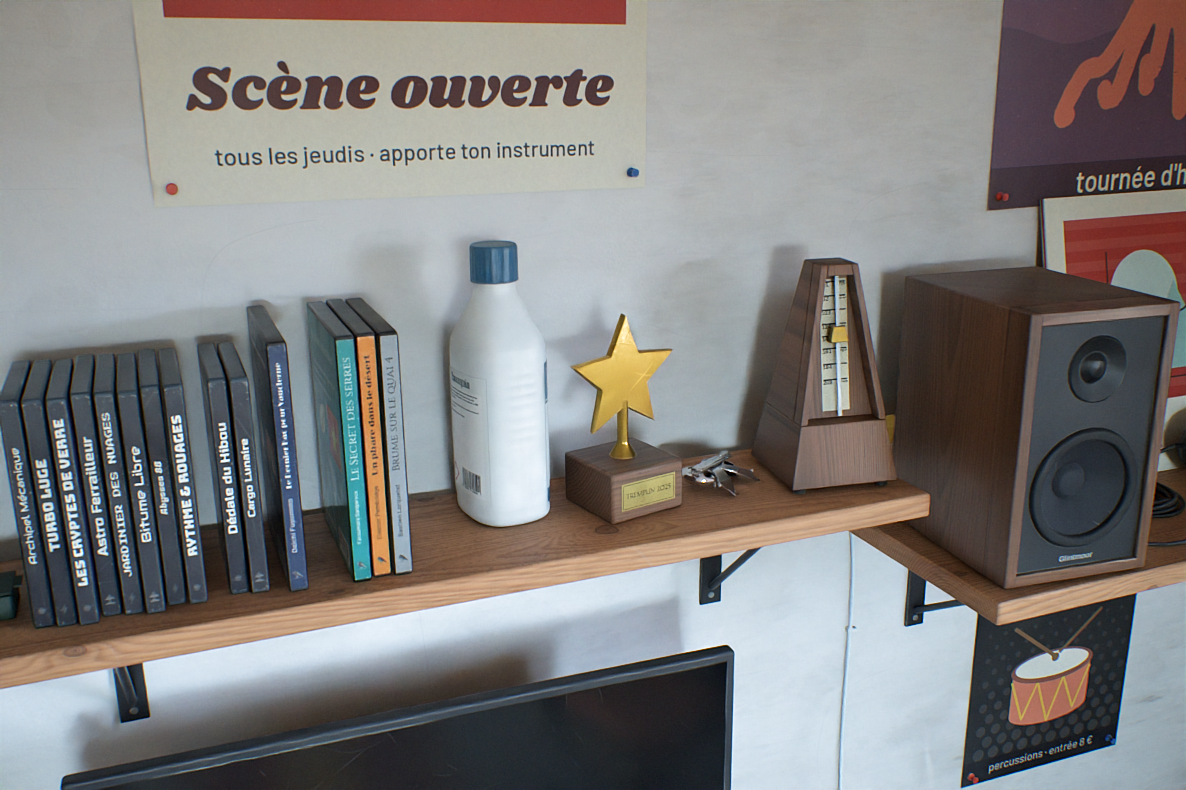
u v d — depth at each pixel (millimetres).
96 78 842
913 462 1107
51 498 758
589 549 896
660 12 991
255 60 878
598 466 949
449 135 949
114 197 867
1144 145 1233
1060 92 1172
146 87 854
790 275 1110
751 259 1089
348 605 822
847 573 1237
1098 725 1457
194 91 867
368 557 841
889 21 1078
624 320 940
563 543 908
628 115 1003
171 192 871
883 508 985
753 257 1090
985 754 1392
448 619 1069
